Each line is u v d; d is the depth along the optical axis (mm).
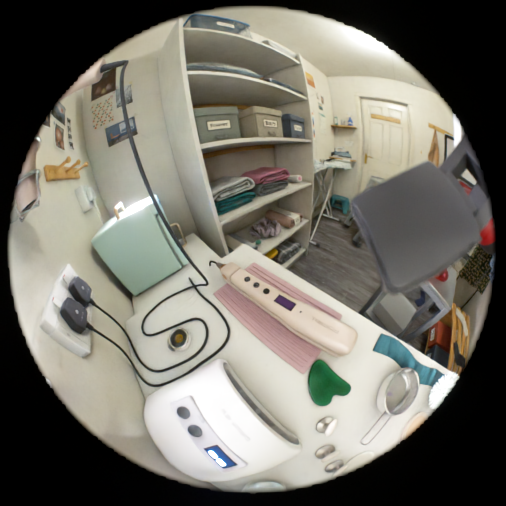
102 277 264
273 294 235
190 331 244
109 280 298
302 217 1149
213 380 116
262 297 235
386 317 516
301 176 993
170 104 339
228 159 839
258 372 175
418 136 527
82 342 73
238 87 394
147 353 197
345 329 158
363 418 60
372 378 112
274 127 547
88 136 215
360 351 160
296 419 100
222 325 251
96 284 220
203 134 415
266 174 738
